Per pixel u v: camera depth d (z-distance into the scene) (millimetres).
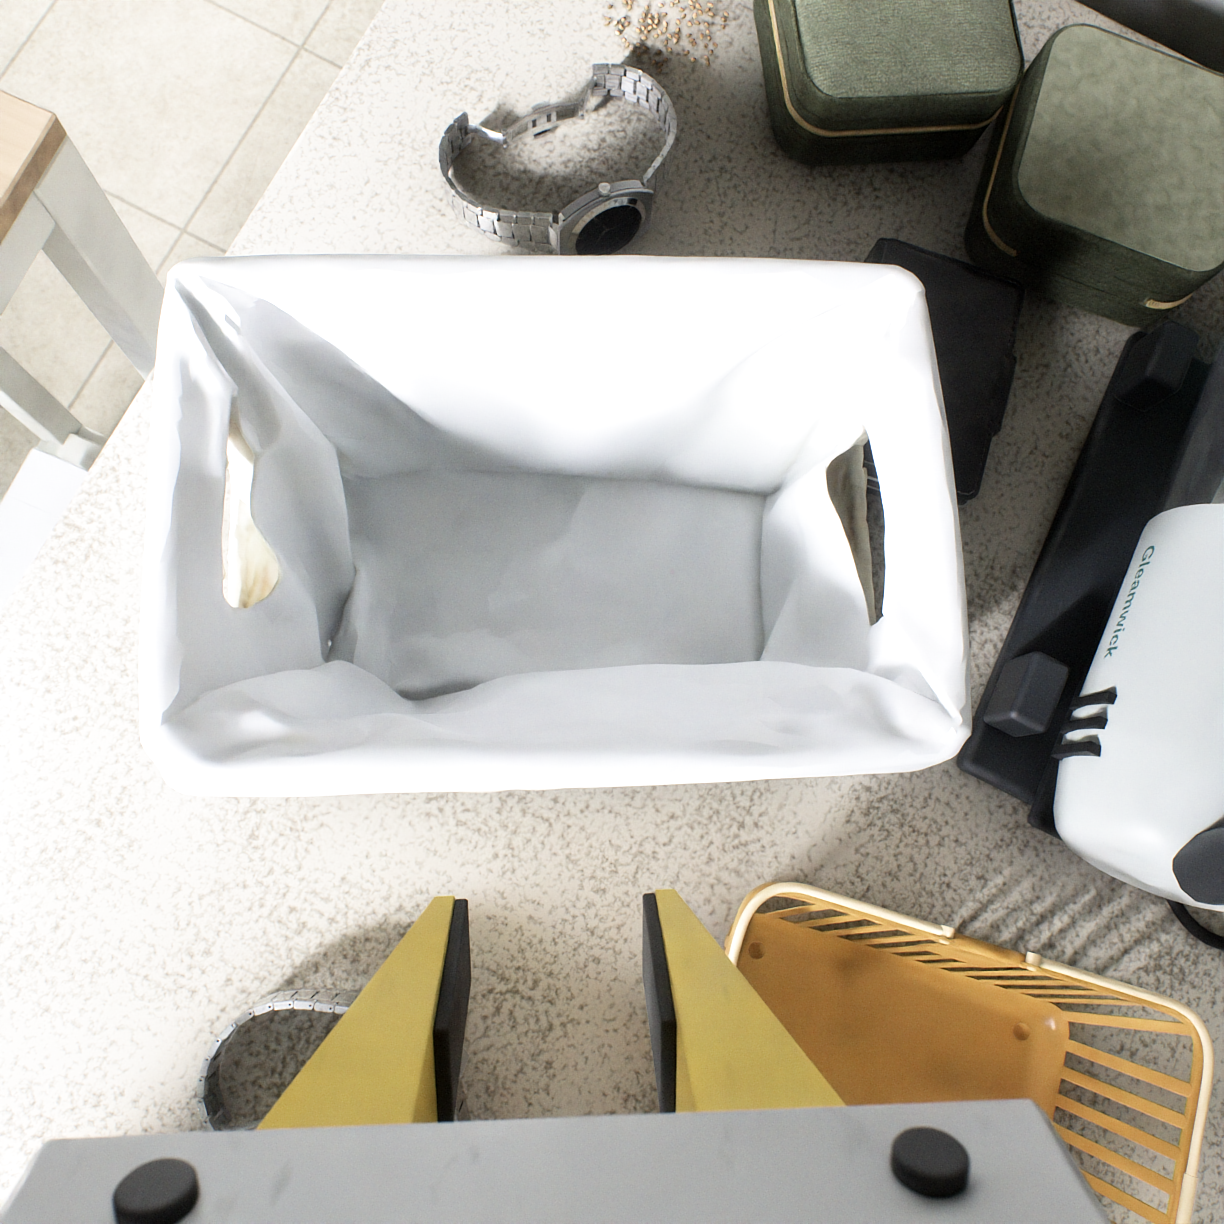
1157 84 476
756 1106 121
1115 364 510
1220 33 560
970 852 460
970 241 498
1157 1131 447
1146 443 490
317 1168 88
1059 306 512
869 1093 434
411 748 303
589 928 438
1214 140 474
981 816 463
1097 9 579
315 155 486
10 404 1090
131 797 428
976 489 460
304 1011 421
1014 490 492
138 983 416
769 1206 84
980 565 484
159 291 686
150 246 1406
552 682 370
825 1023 438
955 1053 441
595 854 443
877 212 511
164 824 428
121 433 454
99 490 449
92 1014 413
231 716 306
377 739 305
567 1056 428
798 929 438
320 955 425
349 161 487
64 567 442
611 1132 92
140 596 443
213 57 1465
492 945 433
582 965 435
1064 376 506
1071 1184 86
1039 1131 92
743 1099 122
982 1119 93
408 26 503
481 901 435
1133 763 385
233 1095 413
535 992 431
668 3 520
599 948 437
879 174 515
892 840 457
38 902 418
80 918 418
